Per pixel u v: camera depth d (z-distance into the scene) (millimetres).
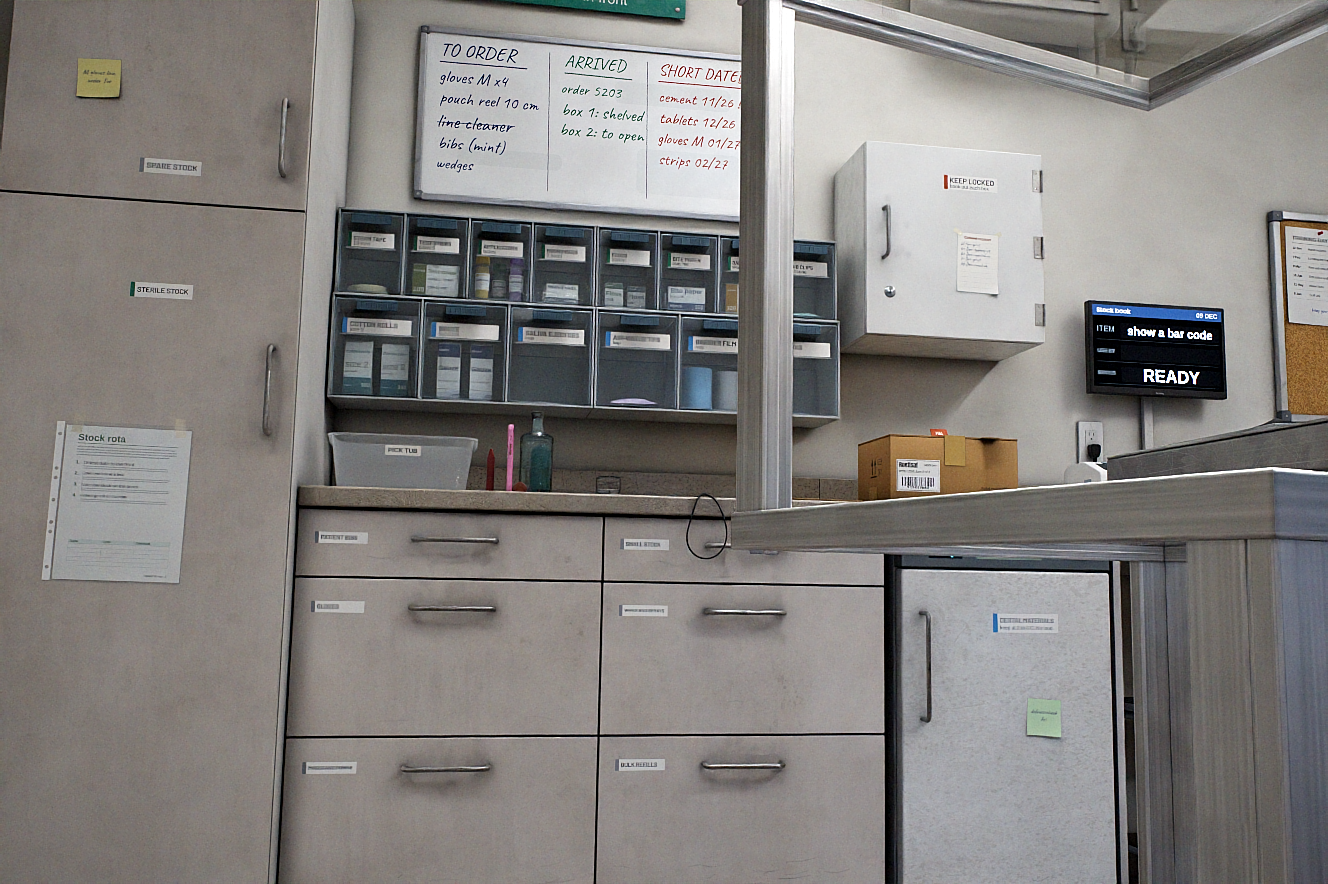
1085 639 2423
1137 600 886
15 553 2003
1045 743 2382
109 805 1983
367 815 2143
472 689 2201
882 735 2330
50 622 2000
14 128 2083
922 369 2953
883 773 2321
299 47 2188
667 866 2227
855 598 2352
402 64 2809
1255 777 393
